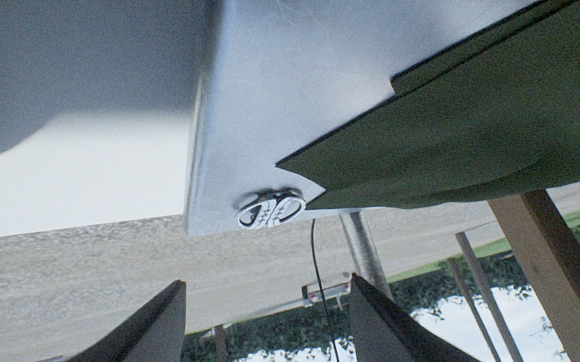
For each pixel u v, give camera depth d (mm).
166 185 354
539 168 241
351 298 84
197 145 146
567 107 173
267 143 155
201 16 96
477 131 196
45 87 200
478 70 141
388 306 67
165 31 188
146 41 190
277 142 156
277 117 138
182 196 388
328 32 103
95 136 253
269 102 128
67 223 374
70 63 190
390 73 131
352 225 411
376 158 198
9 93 198
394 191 256
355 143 176
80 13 166
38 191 300
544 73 153
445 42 122
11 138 232
